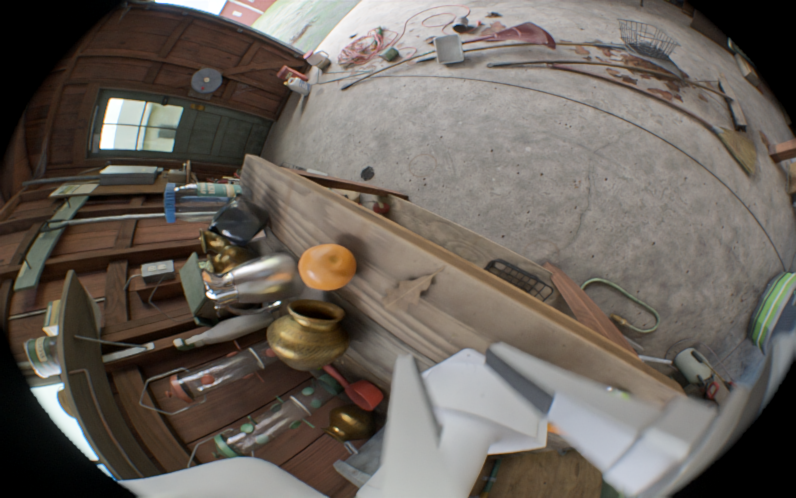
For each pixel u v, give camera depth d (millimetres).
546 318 141
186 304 468
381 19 857
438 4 589
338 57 1102
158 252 514
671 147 358
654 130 382
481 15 524
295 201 290
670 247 456
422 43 798
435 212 1024
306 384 440
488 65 680
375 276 227
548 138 673
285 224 316
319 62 1169
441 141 930
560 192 706
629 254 577
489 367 52
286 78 1272
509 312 156
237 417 242
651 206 491
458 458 70
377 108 1080
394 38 861
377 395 252
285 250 331
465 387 140
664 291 477
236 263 339
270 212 344
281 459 177
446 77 817
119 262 350
